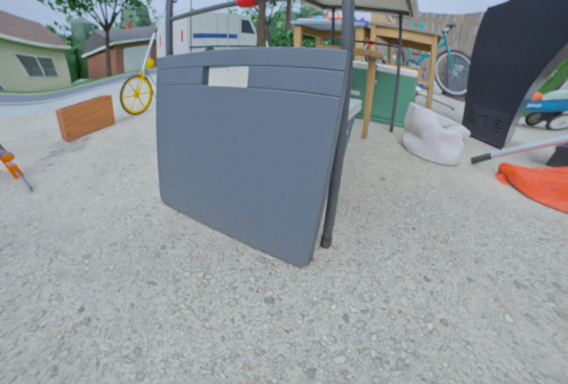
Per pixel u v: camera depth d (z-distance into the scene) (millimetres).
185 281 464
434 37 1476
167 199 678
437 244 552
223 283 466
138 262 496
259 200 508
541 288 399
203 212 608
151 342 335
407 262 508
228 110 489
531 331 328
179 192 639
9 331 320
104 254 503
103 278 439
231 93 475
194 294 438
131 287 433
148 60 1696
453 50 2439
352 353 334
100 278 438
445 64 4276
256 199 511
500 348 303
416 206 706
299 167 443
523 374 281
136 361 297
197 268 496
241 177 516
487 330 326
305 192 450
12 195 708
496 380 271
